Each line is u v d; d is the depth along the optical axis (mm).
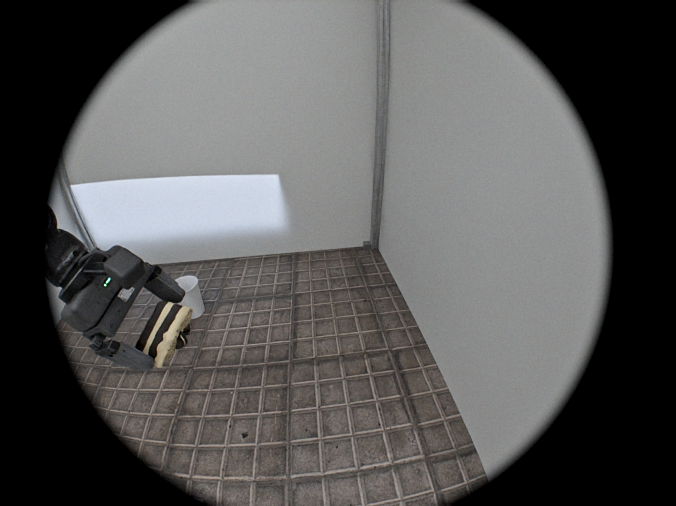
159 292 320
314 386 533
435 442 418
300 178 860
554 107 216
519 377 303
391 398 500
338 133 794
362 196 916
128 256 191
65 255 203
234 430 452
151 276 301
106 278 233
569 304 228
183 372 563
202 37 610
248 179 844
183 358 598
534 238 274
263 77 688
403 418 463
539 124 243
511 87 272
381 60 667
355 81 718
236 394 518
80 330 218
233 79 681
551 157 236
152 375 552
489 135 331
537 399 266
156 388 523
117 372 551
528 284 288
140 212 860
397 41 592
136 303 777
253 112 736
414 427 446
